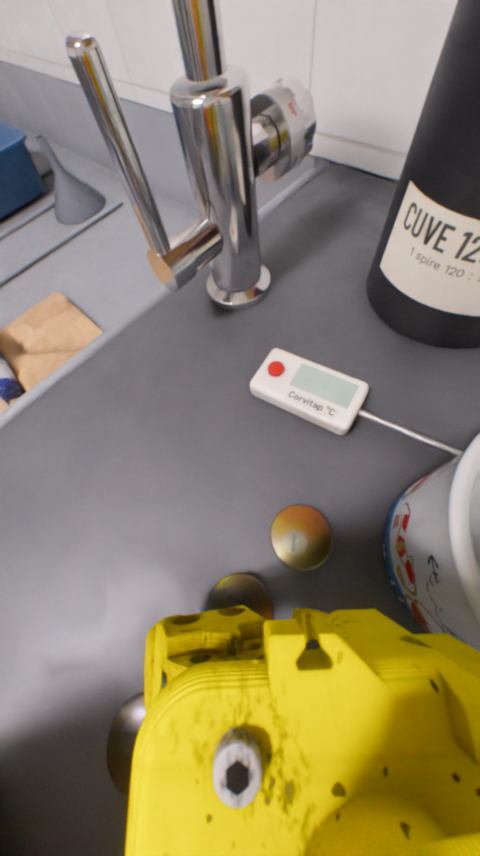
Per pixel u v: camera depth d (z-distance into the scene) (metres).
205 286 0.233
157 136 0.424
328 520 0.148
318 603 0.133
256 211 0.174
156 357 0.208
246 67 0.280
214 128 0.130
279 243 0.244
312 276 0.223
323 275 0.222
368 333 0.193
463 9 0.098
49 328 0.398
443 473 0.095
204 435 0.177
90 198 0.511
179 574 0.146
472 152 0.108
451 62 0.105
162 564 0.149
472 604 0.064
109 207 0.517
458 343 0.173
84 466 0.178
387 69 0.216
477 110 0.101
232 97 0.124
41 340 0.396
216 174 0.145
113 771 0.115
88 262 0.465
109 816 0.113
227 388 0.189
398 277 0.164
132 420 0.188
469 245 0.128
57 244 0.488
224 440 0.174
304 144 0.167
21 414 0.201
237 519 0.153
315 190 0.269
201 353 0.204
